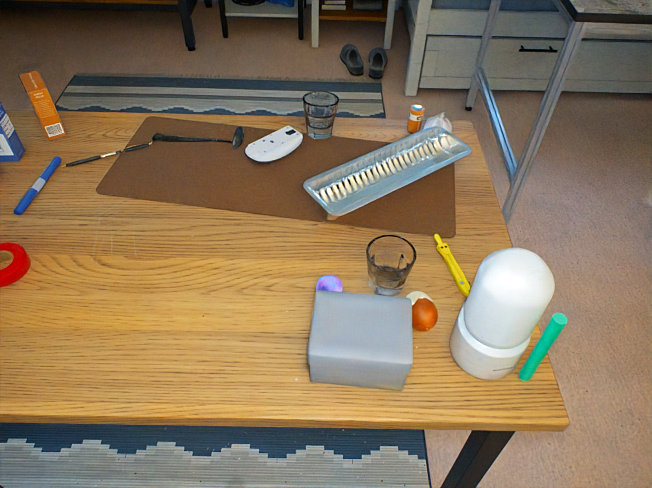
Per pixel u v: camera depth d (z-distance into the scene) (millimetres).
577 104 2458
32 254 749
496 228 806
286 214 813
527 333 561
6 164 887
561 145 2229
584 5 1312
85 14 3012
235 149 925
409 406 601
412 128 964
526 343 596
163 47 2757
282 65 2652
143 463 1274
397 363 563
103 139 942
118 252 755
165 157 905
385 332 589
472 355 602
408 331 590
